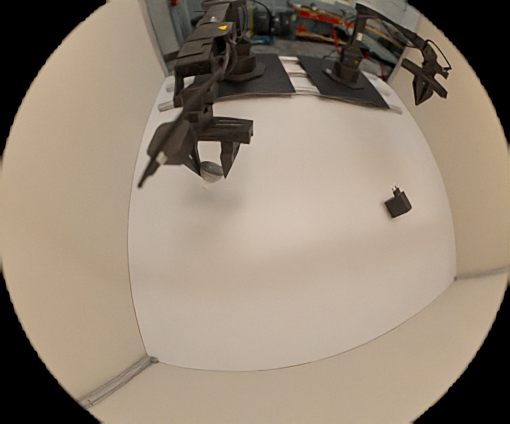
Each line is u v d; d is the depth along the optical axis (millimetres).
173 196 453
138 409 91
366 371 215
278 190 456
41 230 114
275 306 387
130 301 366
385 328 353
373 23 1170
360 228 432
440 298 330
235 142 257
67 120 151
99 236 299
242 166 473
